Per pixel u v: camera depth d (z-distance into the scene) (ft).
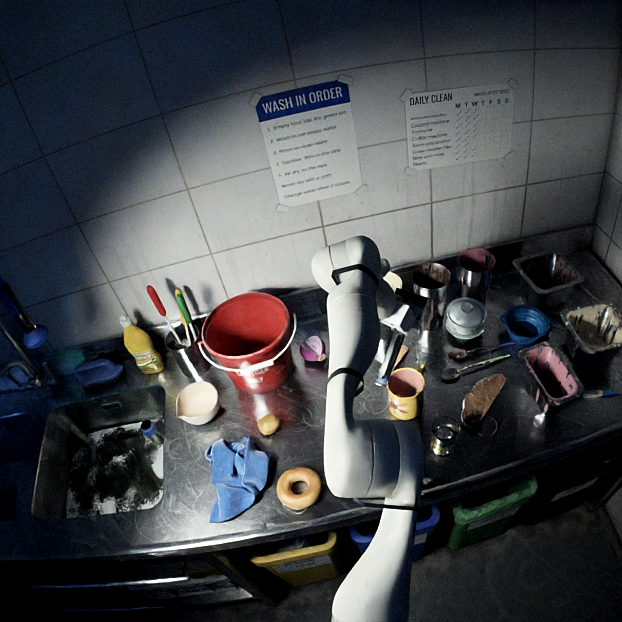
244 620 5.109
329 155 3.520
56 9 2.372
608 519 5.053
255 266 4.149
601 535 4.928
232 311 4.132
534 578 4.800
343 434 1.624
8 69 2.555
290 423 3.778
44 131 2.944
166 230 3.740
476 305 3.952
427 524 4.160
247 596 4.781
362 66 3.062
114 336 4.398
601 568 4.619
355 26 2.846
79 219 3.505
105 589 4.980
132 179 3.372
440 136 3.525
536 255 4.198
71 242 3.632
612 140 3.707
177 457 3.705
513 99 3.358
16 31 2.390
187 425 3.925
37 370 4.385
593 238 4.531
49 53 2.567
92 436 4.580
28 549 3.194
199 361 4.191
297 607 5.157
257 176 3.556
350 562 5.493
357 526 5.361
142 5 2.505
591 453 4.700
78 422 4.536
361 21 2.825
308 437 3.655
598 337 3.760
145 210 3.578
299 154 3.474
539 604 4.543
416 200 3.933
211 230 3.820
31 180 3.177
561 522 5.224
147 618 5.223
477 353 3.930
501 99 3.349
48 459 4.008
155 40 2.693
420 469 1.600
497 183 3.919
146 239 3.762
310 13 2.744
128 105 2.970
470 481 3.115
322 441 3.607
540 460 3.100
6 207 3.273
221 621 5.127
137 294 4.132
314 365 4.169
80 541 3.226
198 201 3.614
